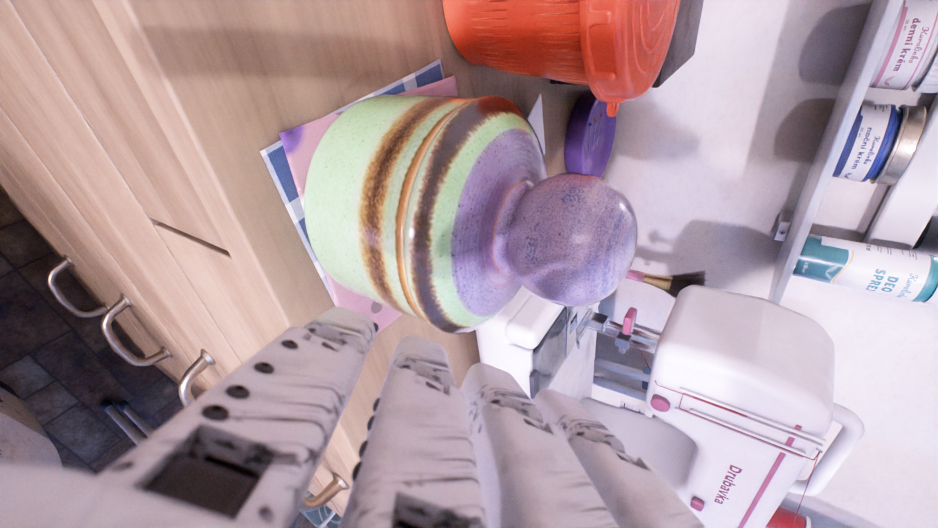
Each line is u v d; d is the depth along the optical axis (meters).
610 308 0.709
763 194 0.487
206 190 0.178
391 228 0.168
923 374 0.498
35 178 0.441
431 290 0.174
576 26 0.203
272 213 0.193
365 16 0.206
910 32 0.296
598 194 0.161
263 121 0.178
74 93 0.234
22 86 0.283
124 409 0.907
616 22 0.187
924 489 0.576
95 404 0.895
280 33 0.174
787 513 0.411
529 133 0.196
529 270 0.170
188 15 0.147
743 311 0.314
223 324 0.334
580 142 0.424
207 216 0.224
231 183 0.174
